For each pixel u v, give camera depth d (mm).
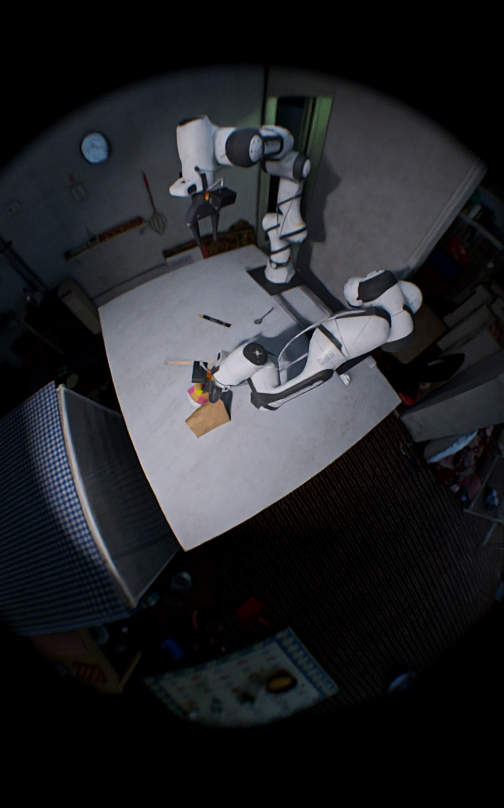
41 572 420
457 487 1363
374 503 1412
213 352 957
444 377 1379
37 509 512
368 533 1321
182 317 1040
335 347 407
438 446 1334
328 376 447
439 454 1321
